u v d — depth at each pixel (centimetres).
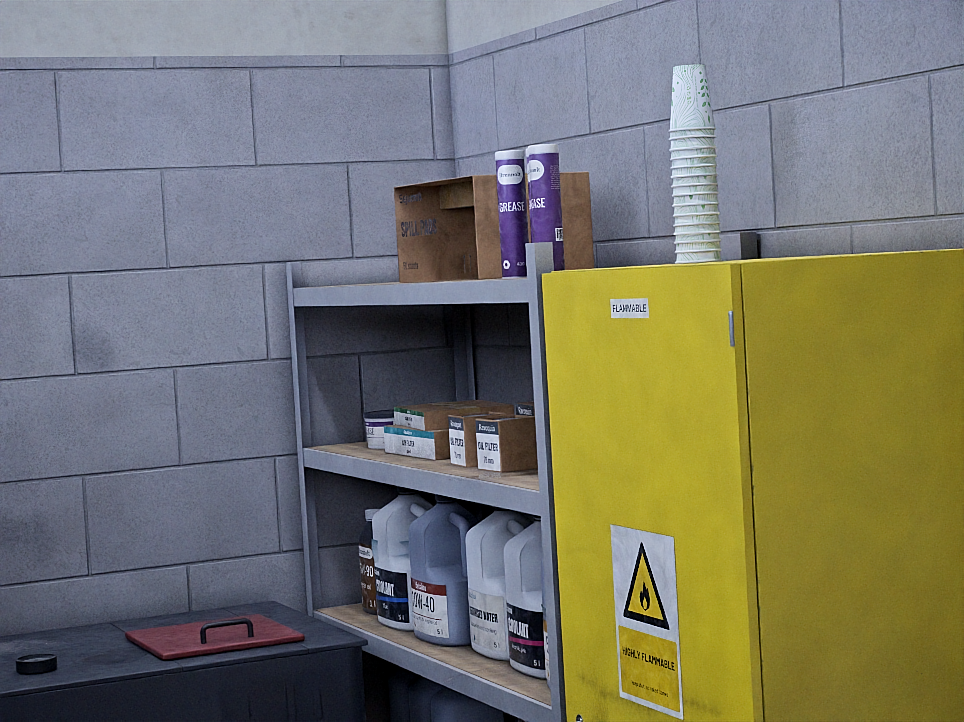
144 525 434.6
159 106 434.2
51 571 426.0
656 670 298.6
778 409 274.5
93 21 427.6
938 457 286.5
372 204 456.2
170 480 437.0
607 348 305.7
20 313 422.1
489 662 376.9
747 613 273.5
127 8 430.7
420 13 460.4
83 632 418.8
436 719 413.4
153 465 435.2
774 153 339.7
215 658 381.4
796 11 330.5
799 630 276.8
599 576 313.9
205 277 439.5
